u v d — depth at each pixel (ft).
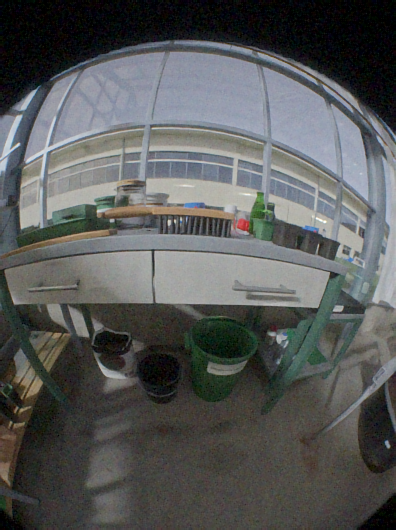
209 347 3.355
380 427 1.087
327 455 1.615
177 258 1.104
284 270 1.201
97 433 2.130
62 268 1.030
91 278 1.108
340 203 2.537
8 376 1.861
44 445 1.532
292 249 1.185
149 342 4.226
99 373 3.291
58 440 1.748
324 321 1.529
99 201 1.851
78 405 2.504
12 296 1.054
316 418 2.412
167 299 1.259
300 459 1.742
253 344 2.560
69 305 3.465
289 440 2.133
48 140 1.252
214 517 1.083
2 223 1.753
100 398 2.764
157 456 1.986
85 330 3.880
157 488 1.501
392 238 2.244
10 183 1.481
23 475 0.744
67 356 3.530
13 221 2.214
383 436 0.881
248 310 3.618
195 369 2.704
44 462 1.249
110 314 3.706
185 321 3.976
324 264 1.169
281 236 1.173
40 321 3.595
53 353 2.736
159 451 2.068
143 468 1.768
